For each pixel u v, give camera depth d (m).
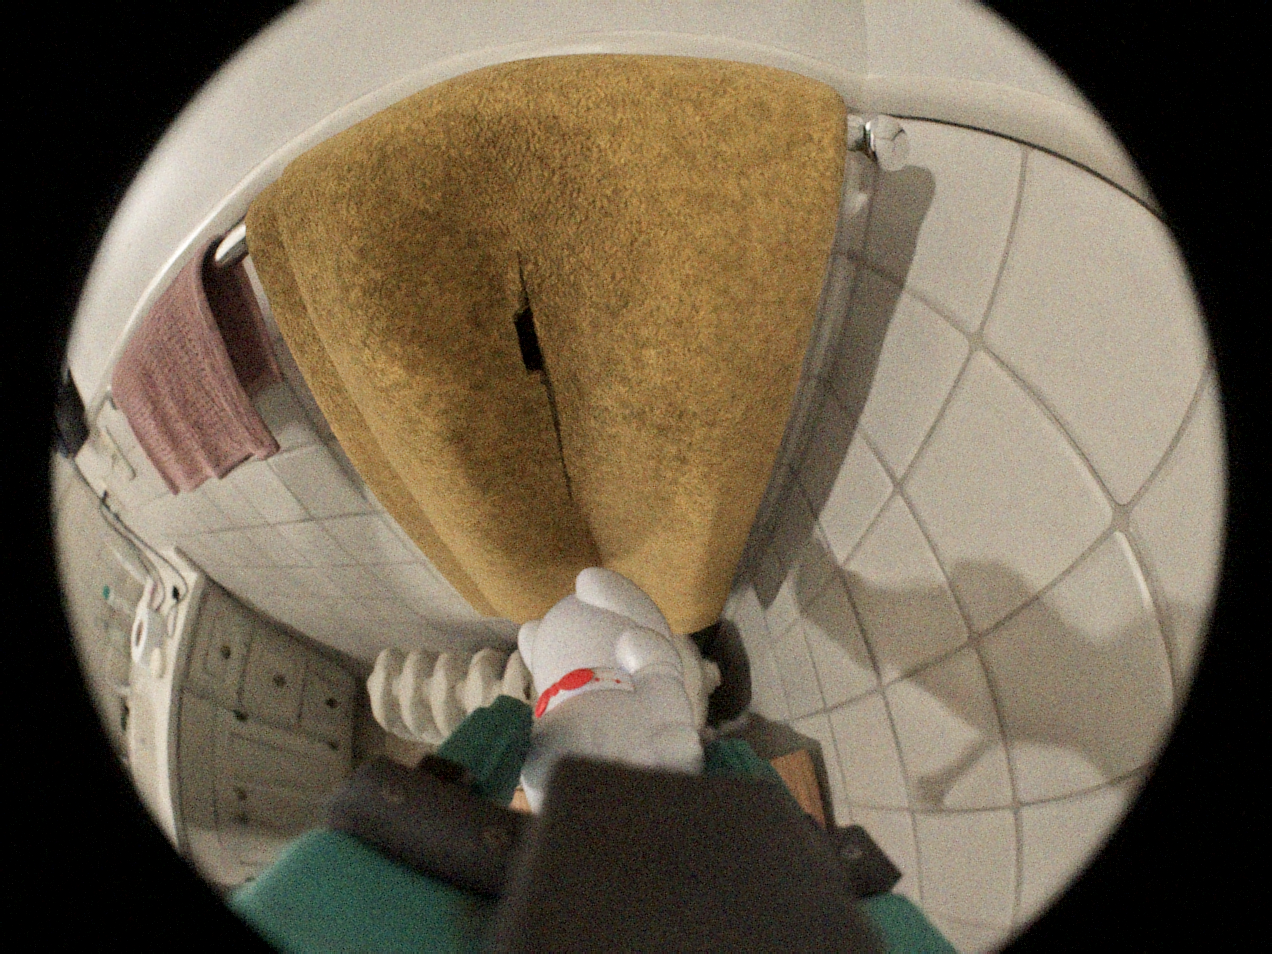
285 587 0.449
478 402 0.156
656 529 0.223
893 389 0.189
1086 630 0.057
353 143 0.061
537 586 0.269
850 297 0.210
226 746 0.277
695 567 0.249
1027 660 0.088
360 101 0.077
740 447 0.180
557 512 0.234
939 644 0.155
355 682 0.968
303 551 0.373
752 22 0.077
